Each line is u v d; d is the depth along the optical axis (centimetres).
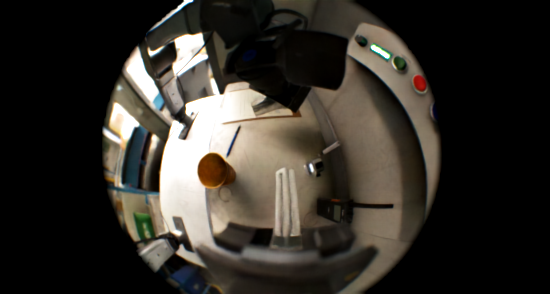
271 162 29.5
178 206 21.0
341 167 25.4
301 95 17.0
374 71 5.6
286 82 13.0
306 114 38.7
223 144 30.0
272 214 23.7
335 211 16.3
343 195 23.0
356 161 20.2
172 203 20.5
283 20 14.8
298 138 33.6
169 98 14.3
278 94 16.2
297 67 6.3
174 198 21.7
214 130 31.7
